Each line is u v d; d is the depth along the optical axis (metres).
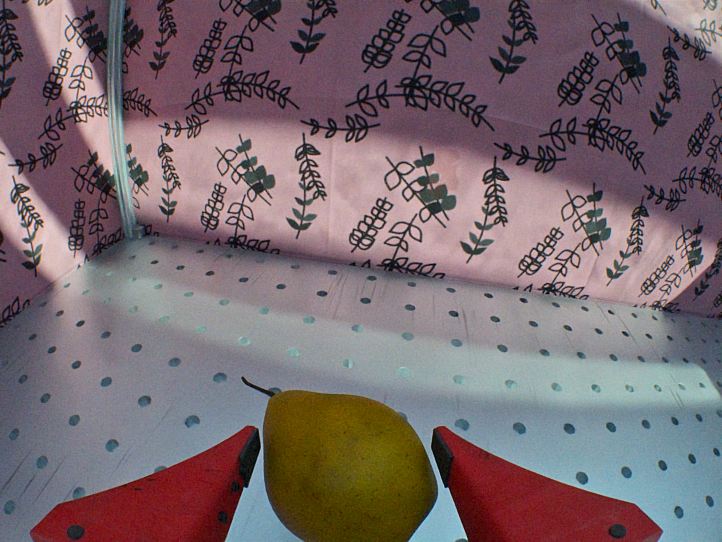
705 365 0.260
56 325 0.269
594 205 0.340
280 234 0.442
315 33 0.311
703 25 0.172
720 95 0.208
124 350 0.262
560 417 0.230
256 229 0.446
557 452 0.199
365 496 0.083
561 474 0.181
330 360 0.289
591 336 0.329
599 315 0.368
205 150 0.402
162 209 0.459
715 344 0.295
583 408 0.236
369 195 0.395
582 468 0.182
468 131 0.337
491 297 0.404
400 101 0.335
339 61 0.324
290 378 0.266
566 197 0.345
